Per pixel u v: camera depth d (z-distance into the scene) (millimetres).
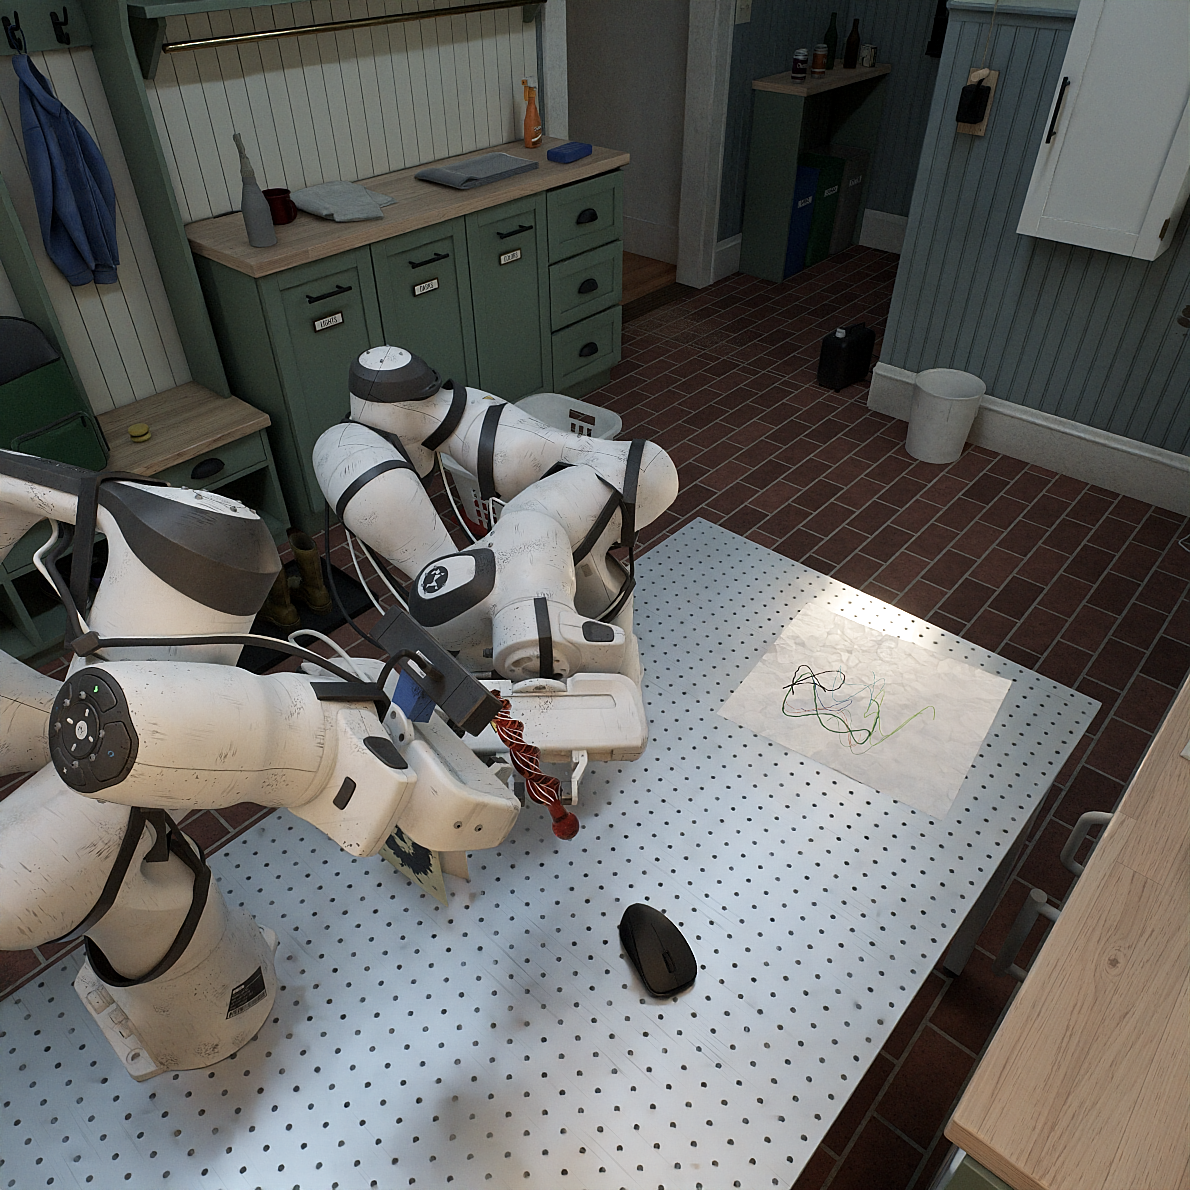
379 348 1190
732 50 4093
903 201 4914
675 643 1425
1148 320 2831
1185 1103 677
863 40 4663
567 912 1060
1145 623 2593
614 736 840
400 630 673
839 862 1111
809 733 1275
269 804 580
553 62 3342
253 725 534
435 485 3193
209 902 855
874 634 1438
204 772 513
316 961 1014
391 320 2766
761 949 1022
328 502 1129
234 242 2478
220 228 2575
